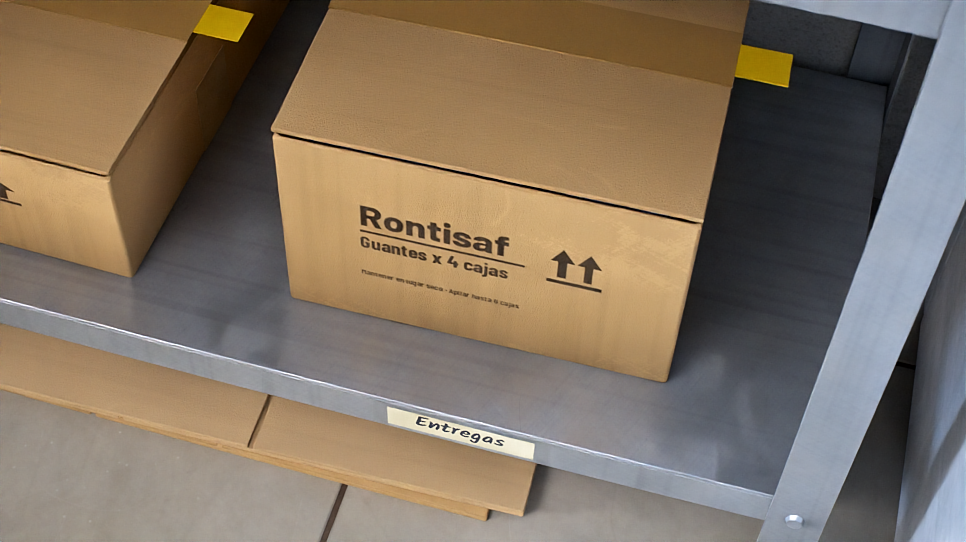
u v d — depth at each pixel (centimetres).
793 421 91.7
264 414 106.5
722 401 92.5
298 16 113.9
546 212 83.8
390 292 93.6
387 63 88.0
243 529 102.0
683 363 94.3
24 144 91.0
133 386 107.3
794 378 93.7
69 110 92.9
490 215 85.3
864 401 78.4
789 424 91.5
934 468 90.2
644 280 86.1
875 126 107.7
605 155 83.7
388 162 84.2
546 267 87.5
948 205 65.9
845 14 59.9
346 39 89.3
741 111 108.4
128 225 94.8
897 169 65.1
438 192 84.9
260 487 104.1
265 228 100.7
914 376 110.9
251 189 102.8
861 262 70.3
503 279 89.5
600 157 83.6
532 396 92.6
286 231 91.6
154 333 95.0
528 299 90.4
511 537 102.0
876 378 76.6
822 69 113.0
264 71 110.1
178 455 105.6
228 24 97.8
